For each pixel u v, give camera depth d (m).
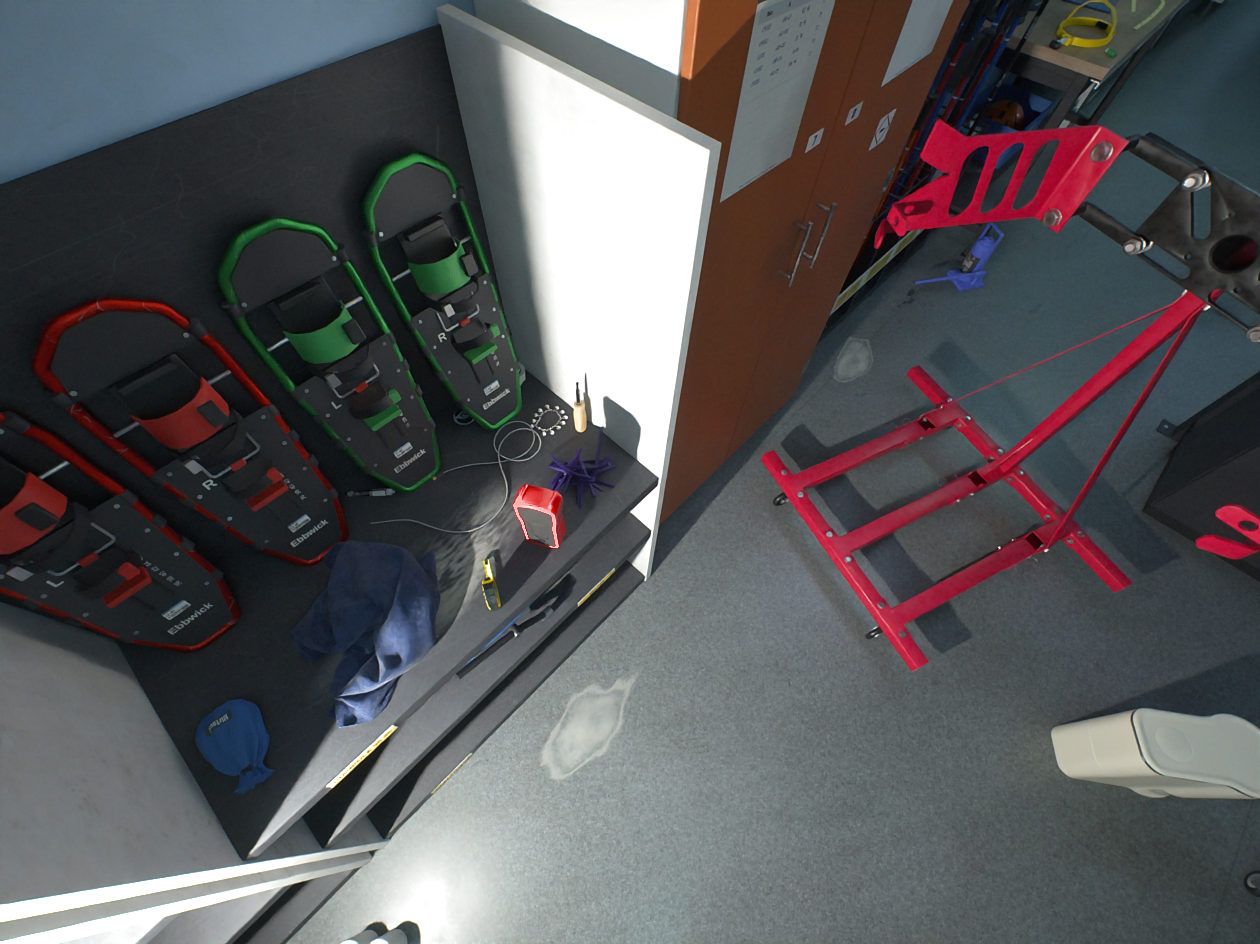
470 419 1.403
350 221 0.950
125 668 1.072
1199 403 2.424
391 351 1.103
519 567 1.209
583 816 1.586
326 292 0.963
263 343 0.969
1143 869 1.550
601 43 0.762
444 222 1.032
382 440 1.180
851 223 1.509
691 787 1.629
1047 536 1.929
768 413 2.179
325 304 0.971
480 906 1.476
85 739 0.838
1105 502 2.157
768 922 1.472
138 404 0.847
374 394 1.108
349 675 1.069
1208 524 1.955
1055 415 1.808
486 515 1.272
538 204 0.982
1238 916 1.501
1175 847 1.579
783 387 2.096
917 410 2.369
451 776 1.630
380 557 1.176
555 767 1.648
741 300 1.271
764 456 2.084
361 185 0.926
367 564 1.145
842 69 0.967
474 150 1.018
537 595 1.205
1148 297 2.770
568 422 1.412
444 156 1.003
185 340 0.846
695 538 2.039
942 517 2.107
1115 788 1.652
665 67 0.715
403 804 1.548
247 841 0.945
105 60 0.637
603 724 1.711
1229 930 1.485
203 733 0.971
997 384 2.454
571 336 1.202
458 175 1.047
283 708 1.054
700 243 0.784
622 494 1.308
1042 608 1.932
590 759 1.660
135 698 1.026
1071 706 1.768
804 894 1.505
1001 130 2.845
